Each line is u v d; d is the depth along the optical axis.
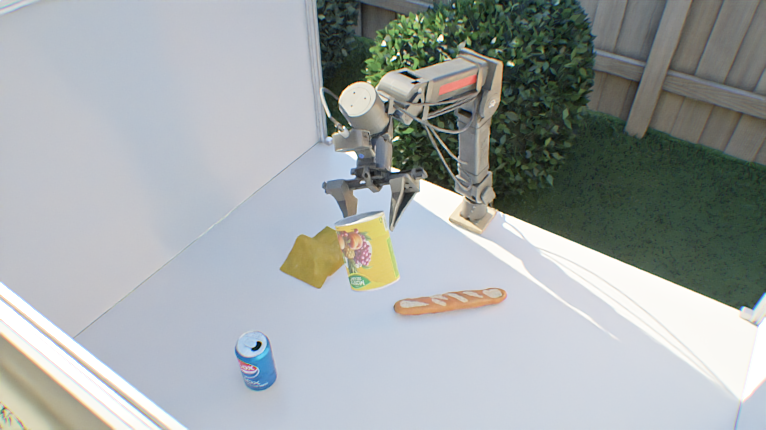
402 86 0.925
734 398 1.079
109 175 1.111
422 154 2.439
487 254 1.354
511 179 2.364
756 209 2.662
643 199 2.717
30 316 0.406
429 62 2.312
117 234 1.183
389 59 2.412
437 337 1.186
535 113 2.274
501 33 2.283
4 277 1.004
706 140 2.951
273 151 1.520
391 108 0.903
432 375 1.121
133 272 1.261
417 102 0.970
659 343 1.171
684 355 1.149
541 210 2.664
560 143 2.352
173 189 1.268
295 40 1.423
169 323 1.214
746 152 2.855
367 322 1.214
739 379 1.109
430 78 0.953
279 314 1.230
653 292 1.268
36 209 1.007
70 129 1.004
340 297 1.263
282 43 1.387
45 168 0.992
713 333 1.187
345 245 0.827
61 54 0.939
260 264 1.335
